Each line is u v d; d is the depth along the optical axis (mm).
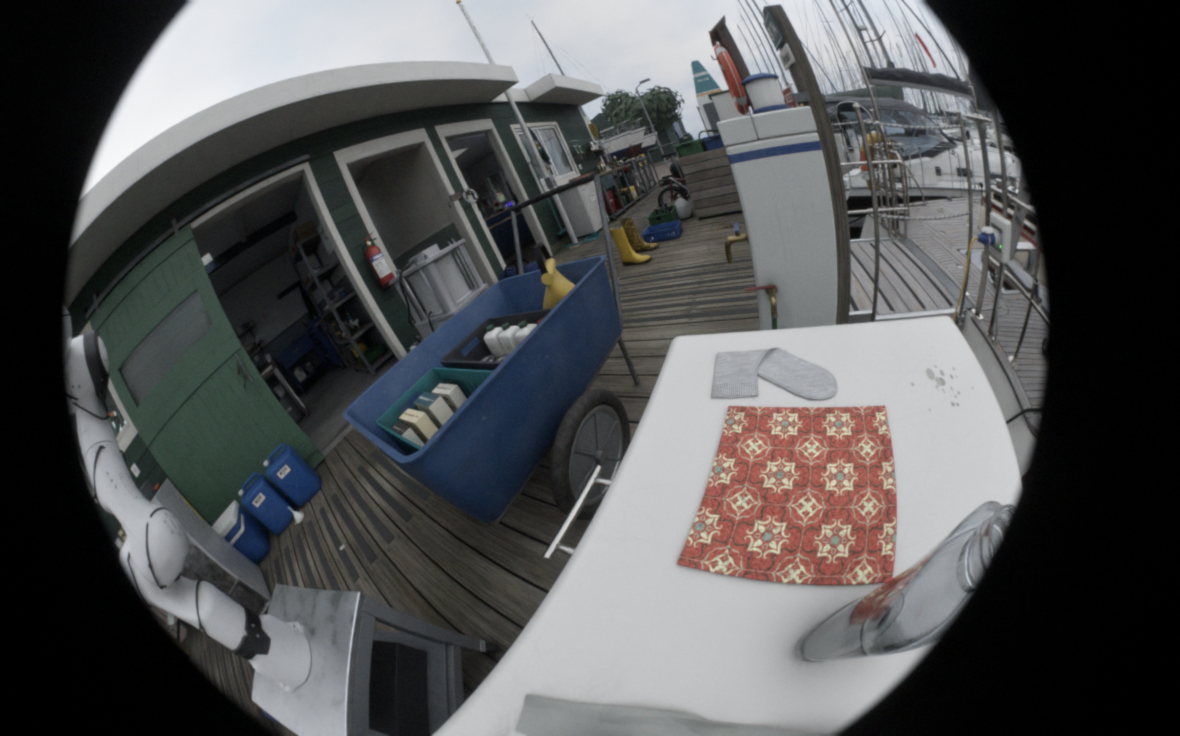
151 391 695
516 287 1418
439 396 901
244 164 1330
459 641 442
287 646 160
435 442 534
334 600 314
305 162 1805
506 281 1432
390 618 346
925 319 213
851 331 300
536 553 806
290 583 788
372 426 915
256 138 1227
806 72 483
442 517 1065
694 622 145
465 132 3255
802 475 202
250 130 1089
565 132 5052
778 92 496
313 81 1277
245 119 935
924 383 165
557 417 850
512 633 565
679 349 465
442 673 336
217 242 1935
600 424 861
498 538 902
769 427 268
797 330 365
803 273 692
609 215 5160
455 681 325
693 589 172
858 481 158
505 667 151
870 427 187
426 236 3792
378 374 3131
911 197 1881
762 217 683
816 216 586
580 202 4396
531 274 1329
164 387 811
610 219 5339
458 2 2629
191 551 367
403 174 3340
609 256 1205
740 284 1668
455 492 569
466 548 896
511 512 993
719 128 608
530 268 3253
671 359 453
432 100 2673
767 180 618
